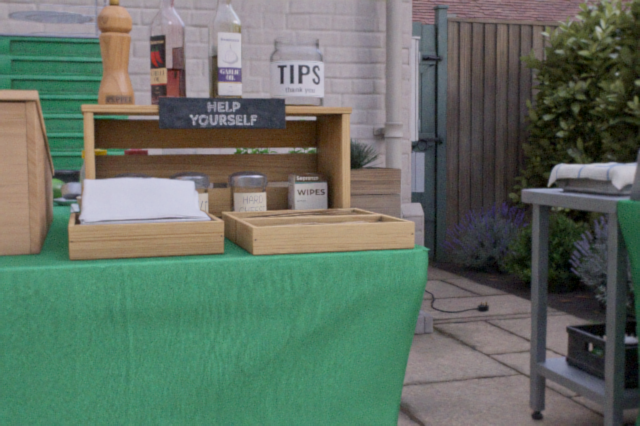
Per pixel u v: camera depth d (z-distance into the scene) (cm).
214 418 108.3
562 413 267.3
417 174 413.4
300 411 111.9
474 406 274.9
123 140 142.7
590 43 520.2
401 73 387.5
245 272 106.8
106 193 117.6
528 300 459.2
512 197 591.9
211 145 147.1
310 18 385.1
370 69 395.3
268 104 132.8
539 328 257.7
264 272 107.6
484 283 516.4
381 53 396.3
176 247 107.7
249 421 109.9
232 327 107.4
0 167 108.4
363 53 393.6
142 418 105.3
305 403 112.0
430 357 337.9
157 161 144.6
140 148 143.6
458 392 290.4
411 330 116.7
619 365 220.7
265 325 108.6
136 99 365.5
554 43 555.9
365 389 114.5
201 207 136.0
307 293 109.6
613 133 495.7
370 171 347.7
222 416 108.6
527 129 583.1
